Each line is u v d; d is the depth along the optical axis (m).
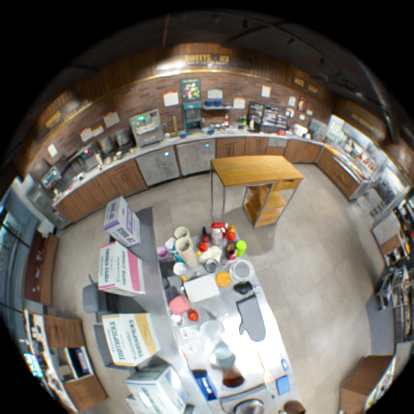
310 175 2.991
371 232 2.090
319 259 1.790
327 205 2.422
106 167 1.631
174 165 2.260
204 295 0.709
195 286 0.733
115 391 0.604
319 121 2.186
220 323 0.682
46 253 1.327
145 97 1.269
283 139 2.311
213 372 0.517
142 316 0.305
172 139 1.908
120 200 0.381
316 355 1.033
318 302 1.455
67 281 1.444
